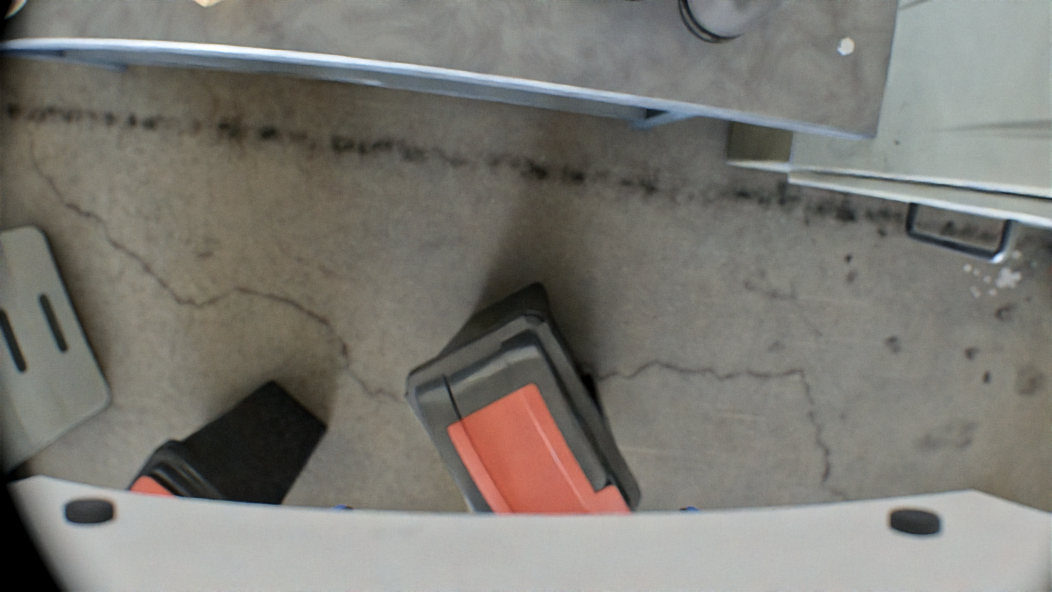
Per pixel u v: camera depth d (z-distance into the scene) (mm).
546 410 841
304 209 1264
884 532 55
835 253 1319
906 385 1396
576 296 1323
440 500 1422
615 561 51
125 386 1340
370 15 350
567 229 1290
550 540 56
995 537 50
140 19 344
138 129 1214
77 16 341
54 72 1177
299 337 1325
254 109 1216
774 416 1400
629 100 373
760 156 1011
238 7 346
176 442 928
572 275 1312
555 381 843
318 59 357
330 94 1216
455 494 1419
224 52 362
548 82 362
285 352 1331
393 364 1344
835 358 1373
